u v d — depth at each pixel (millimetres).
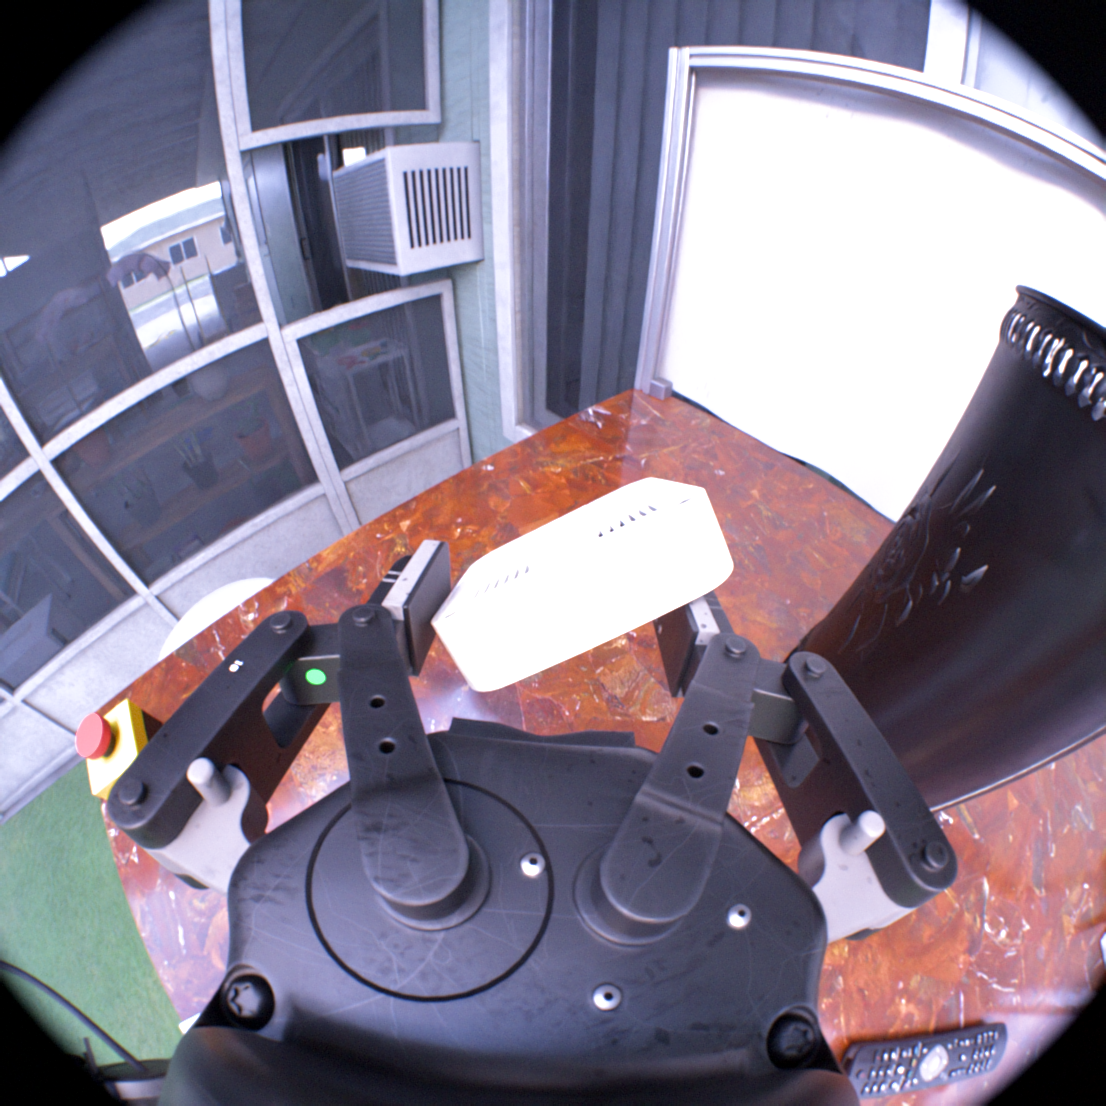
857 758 59
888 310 364
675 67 293
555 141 682
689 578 99
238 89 397
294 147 1633
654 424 614
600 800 55
